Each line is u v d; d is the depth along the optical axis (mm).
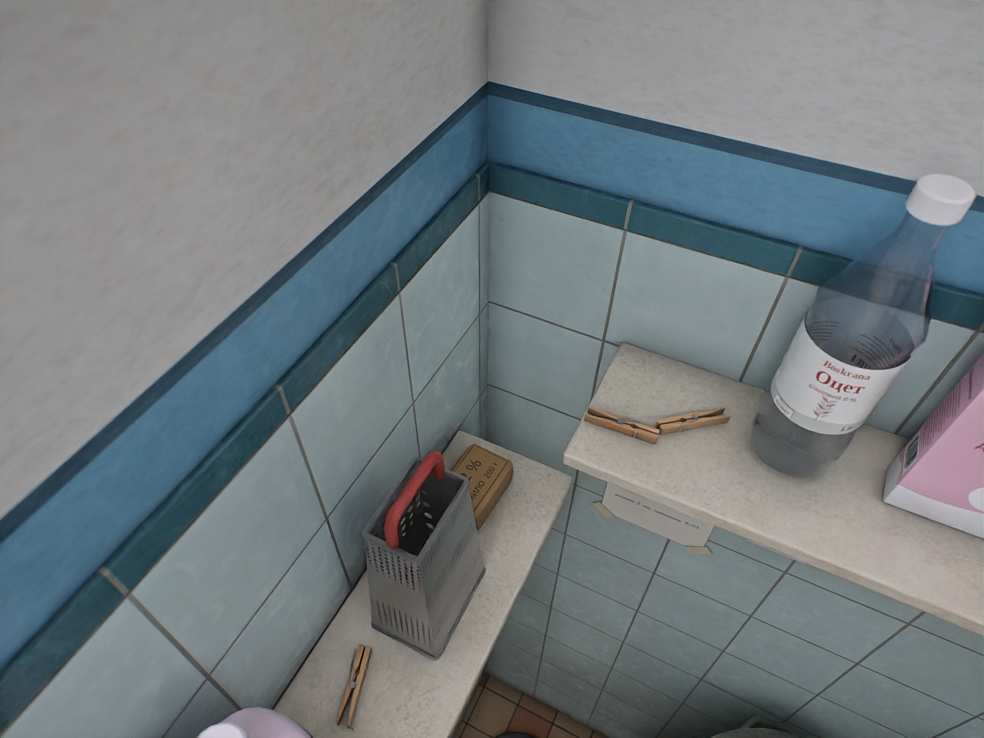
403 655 661
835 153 505
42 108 258
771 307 615
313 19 372
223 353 400
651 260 639
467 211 637
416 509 659
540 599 1307
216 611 482
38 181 266
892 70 454
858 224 533
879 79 460
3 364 279
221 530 452
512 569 722
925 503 575
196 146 329
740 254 589
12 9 238
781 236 569
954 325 549
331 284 479
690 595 1036
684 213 595
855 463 625
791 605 930
